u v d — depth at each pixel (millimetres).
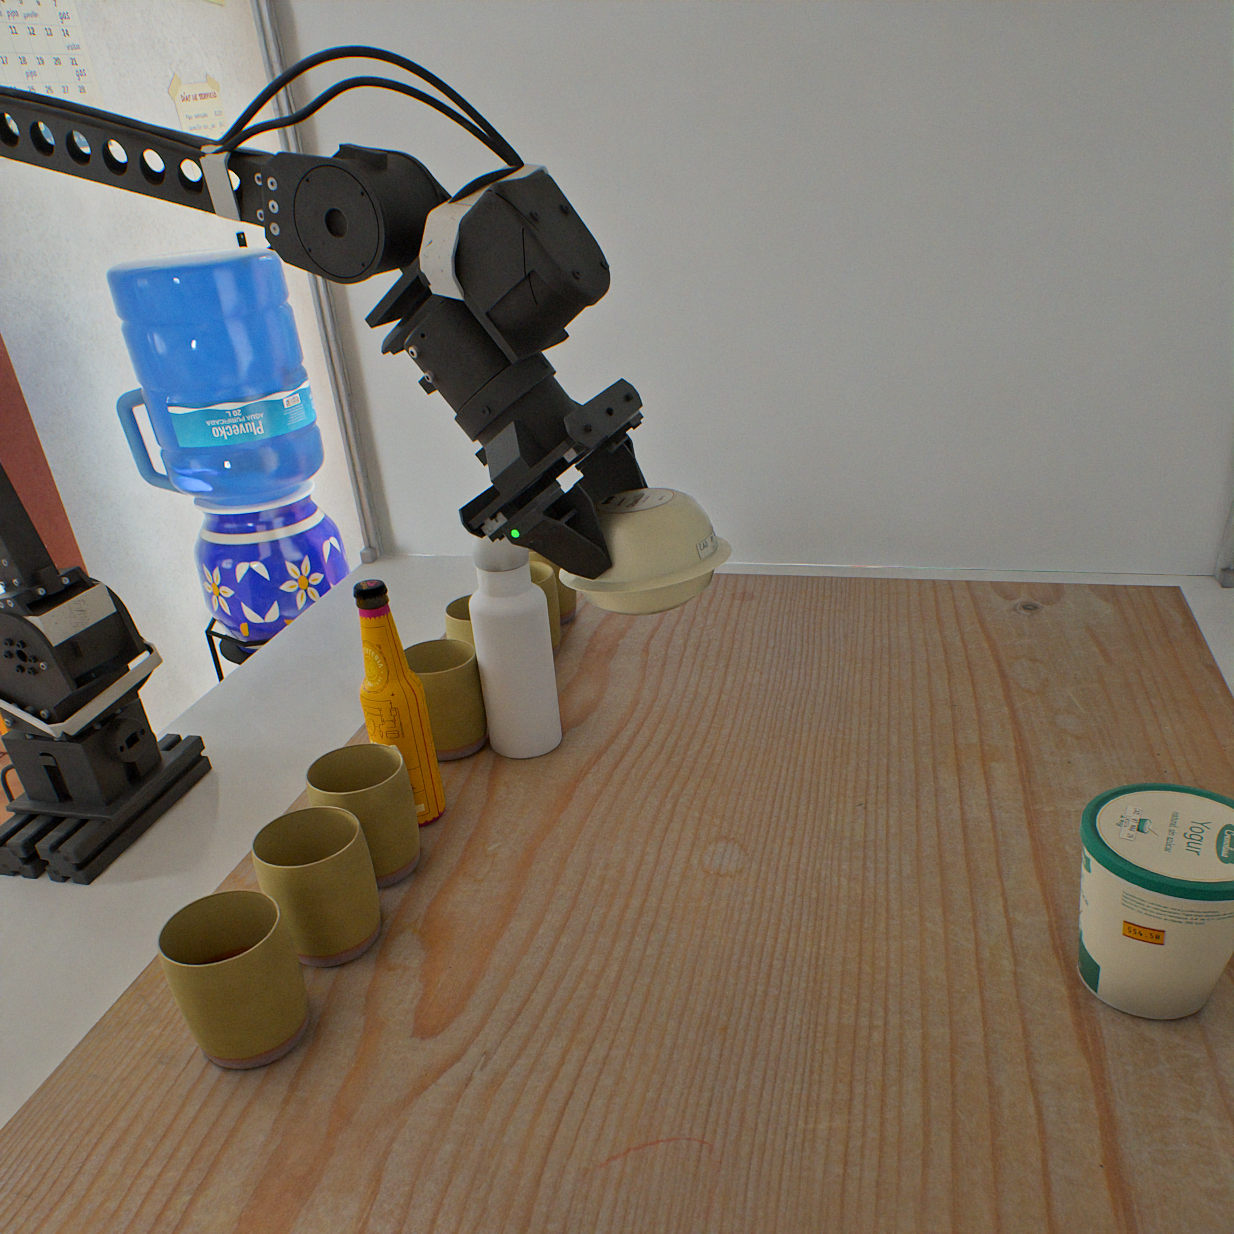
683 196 1227
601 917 837
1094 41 1064
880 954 781
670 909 840
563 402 597
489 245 533
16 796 2789
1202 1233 578
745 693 1136
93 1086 722
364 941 808
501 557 946
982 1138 639
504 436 581
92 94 1757
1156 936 661
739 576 1414
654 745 1056
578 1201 621
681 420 1369
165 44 1910
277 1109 694
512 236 526
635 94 1183
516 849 922
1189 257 1144
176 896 899
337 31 1219
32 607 857
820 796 961
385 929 842
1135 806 702
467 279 547
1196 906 637
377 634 866
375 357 1420
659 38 1149
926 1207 603
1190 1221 585
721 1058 706
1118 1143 630
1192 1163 615
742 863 884
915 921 809
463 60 1205
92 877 922
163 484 1853
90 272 1790
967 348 1244
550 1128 667
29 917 887
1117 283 1173
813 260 1232
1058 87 1091
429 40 1202
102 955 839
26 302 1670
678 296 1288
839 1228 595
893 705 1093
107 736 929
